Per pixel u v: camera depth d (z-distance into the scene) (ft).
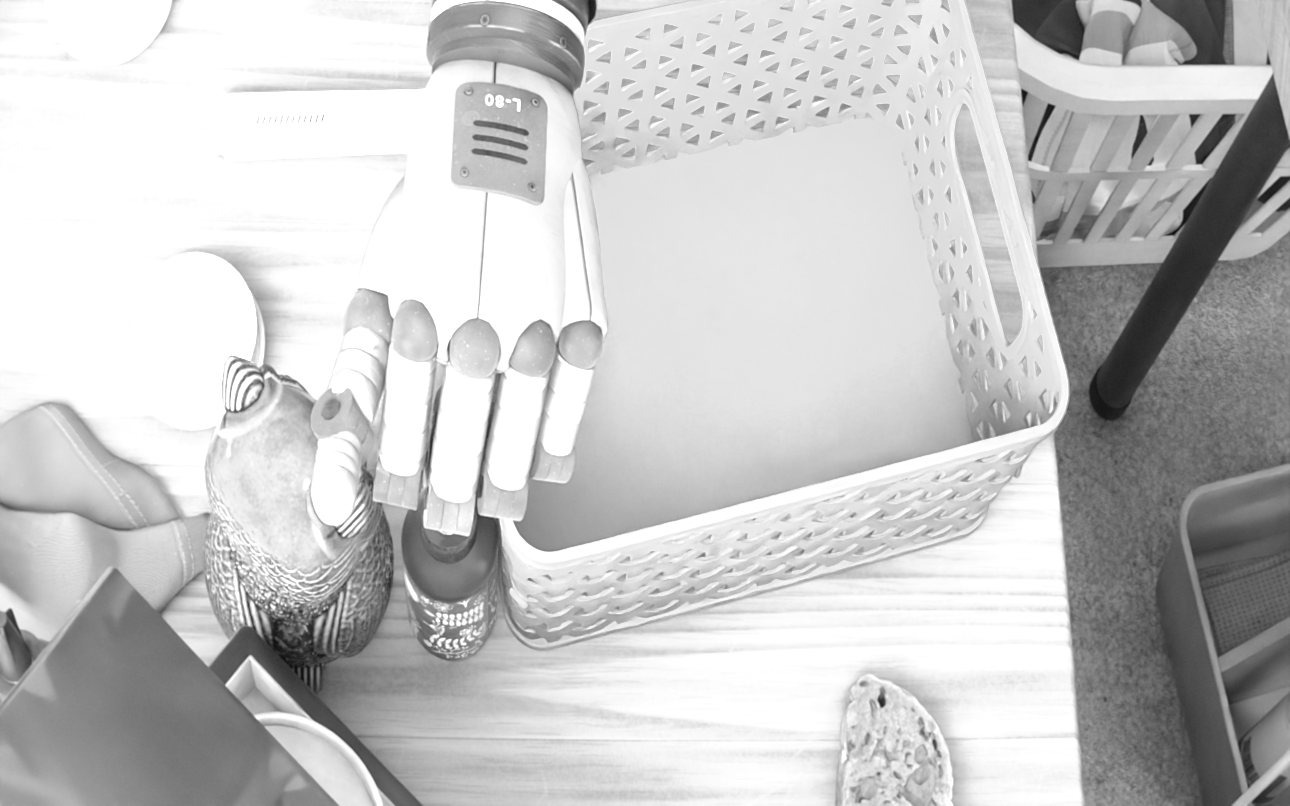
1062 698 3.166
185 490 3.115
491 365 2.168
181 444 3.138
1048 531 3.255
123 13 3.270
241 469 2.645
